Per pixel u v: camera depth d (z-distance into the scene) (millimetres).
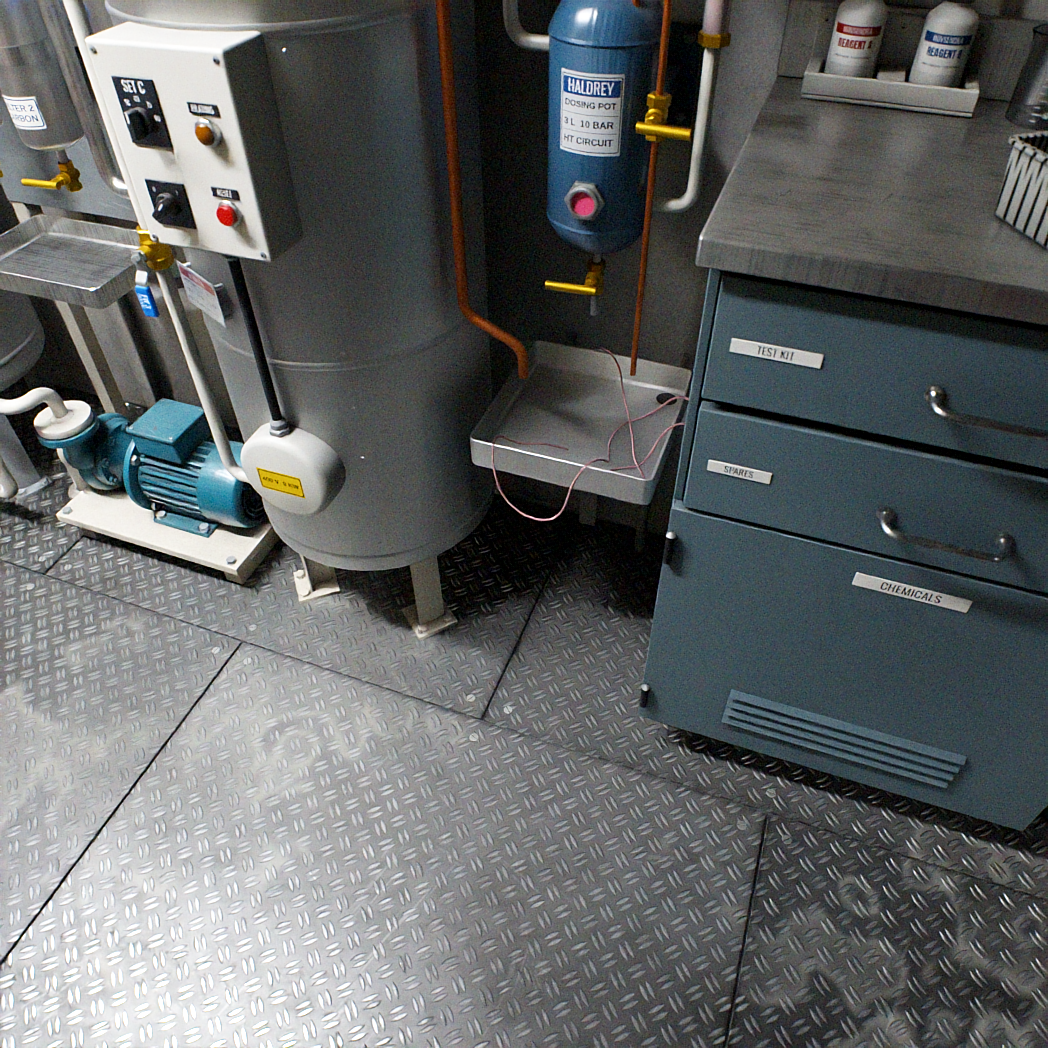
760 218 753
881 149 873
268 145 852
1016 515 818
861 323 743
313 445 1160
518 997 1100
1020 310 671
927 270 681
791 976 1112
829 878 1207
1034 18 930
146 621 1570
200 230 914
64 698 1447
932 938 1143
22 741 1385
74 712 1426
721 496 939
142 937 1158
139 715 1421
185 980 1117
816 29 1005
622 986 1108
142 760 1359
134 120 820
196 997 1102
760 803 1293
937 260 693
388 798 1308
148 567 1670
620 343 1436
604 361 1323
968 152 867
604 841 1253
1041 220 702
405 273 1026
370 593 1614
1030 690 970
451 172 962
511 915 1177
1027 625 906
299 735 1391
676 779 1325
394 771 1341
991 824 1261
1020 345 704
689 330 1370
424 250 1025
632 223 976
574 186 937
